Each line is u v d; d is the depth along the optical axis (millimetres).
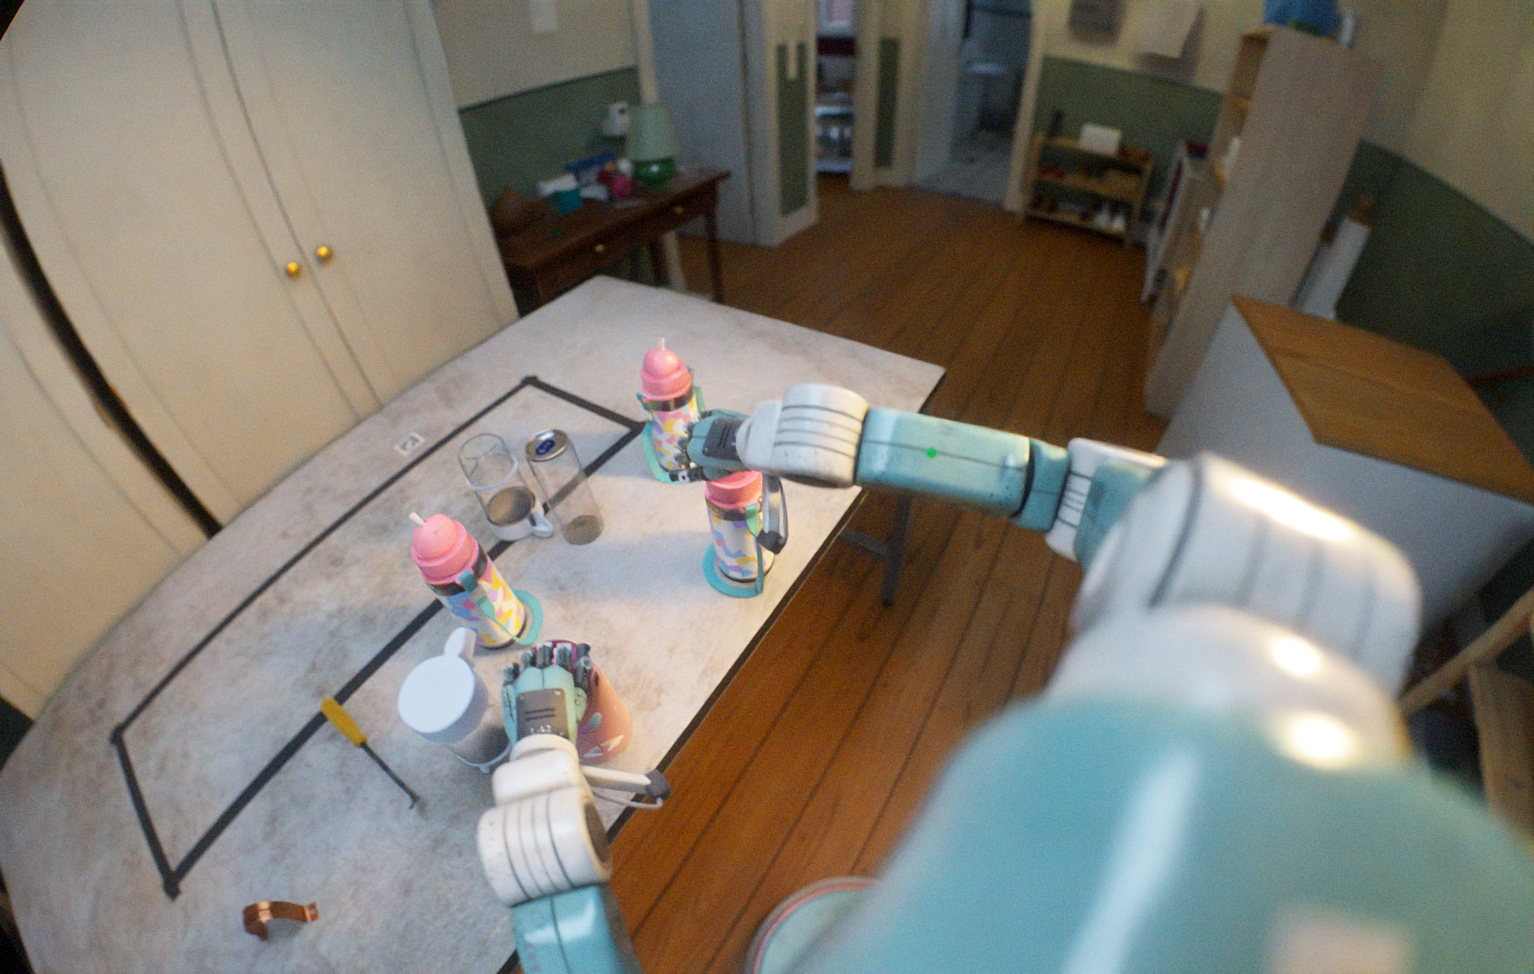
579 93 1769
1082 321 2694
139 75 460
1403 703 1013
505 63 1472
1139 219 3524
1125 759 69
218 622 596
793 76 2800
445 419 917
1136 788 64
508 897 232
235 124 660
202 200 670
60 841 310
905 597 1547
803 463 340
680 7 2468
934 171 4602
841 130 4816
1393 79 2042
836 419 345
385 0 788
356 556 695
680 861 1060
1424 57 1834
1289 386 980
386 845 434
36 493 506
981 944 58
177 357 728
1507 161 1280
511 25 1418
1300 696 84
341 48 768
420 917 391
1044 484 345
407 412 936
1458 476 792
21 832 282
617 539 726
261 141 718
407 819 457
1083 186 3349
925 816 100
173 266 666
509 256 1456
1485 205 1473
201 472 826
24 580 492
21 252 444
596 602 655
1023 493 348
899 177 4205
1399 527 902
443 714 405
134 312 625
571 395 957
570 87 1725
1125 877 55
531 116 1650
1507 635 740
